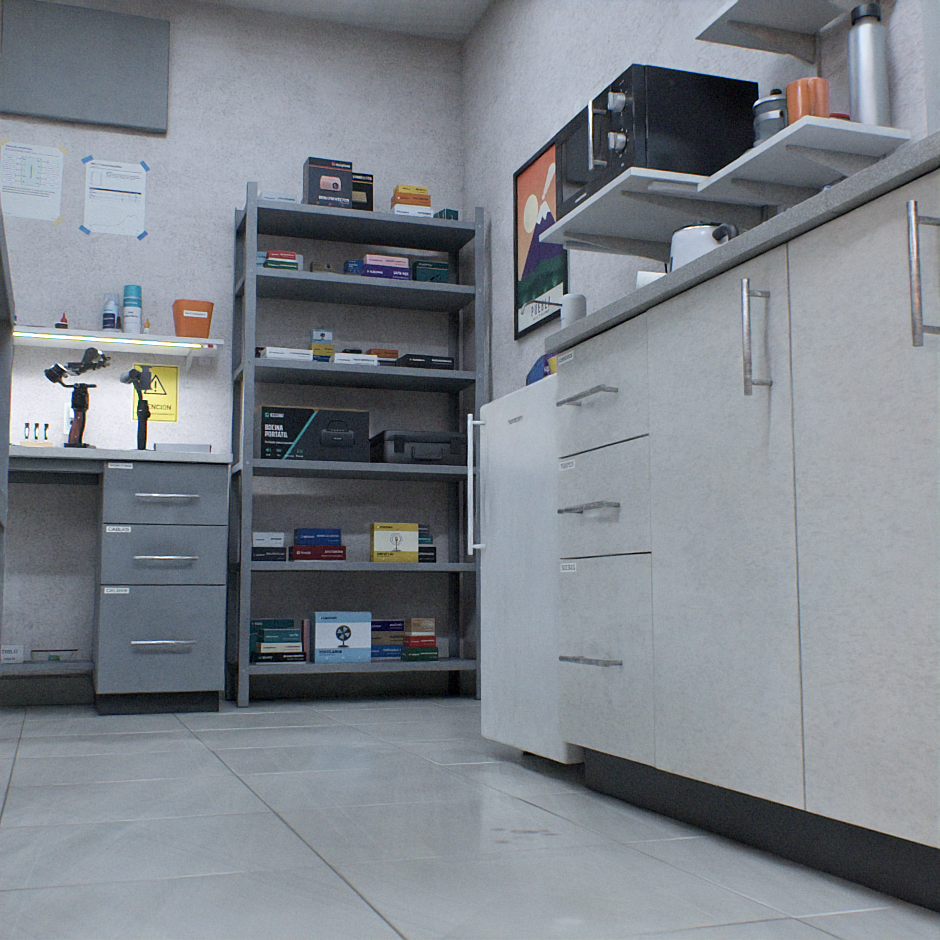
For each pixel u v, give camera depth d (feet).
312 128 15.620
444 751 9.545
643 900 4.848
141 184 14.809
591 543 7.357
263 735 10.682
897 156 4.636
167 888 5.073
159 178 14.892
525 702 8.507
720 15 8.310
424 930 4.419
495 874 5.309
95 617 13.466
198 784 7.902
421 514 15.562
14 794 7.505
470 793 7.501
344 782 7.957
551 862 5.546
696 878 5.225
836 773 4.986
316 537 14.471
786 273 5.459
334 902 4.838
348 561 15.177
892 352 4.740
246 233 13.992
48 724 11.645
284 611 14.844
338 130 15.735
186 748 9.788
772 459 5.511
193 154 15.065
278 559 14.284
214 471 12.978
